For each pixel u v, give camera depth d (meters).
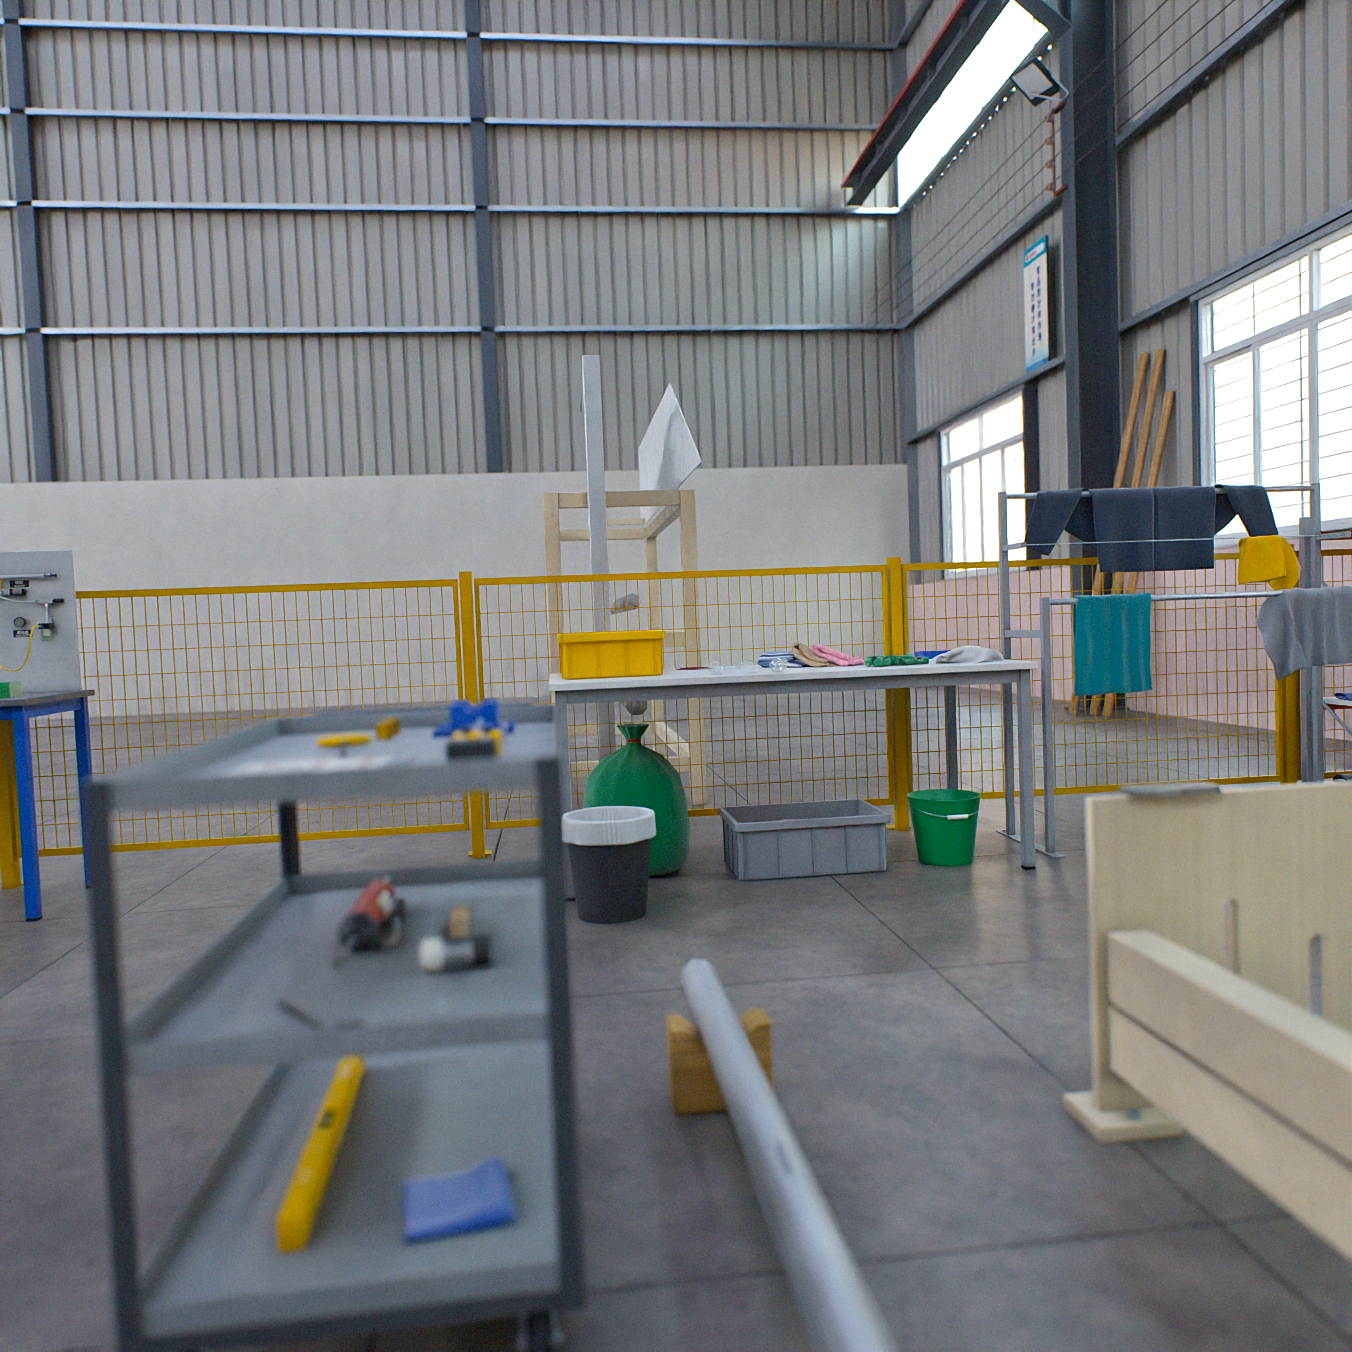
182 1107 2.302
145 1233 1.818
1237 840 2.065
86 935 3.700
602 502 5.213
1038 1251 1.667
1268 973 2.084
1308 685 5.067
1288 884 2.081
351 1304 1.329
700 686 3.928
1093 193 10.186
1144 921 2.049
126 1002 2.991
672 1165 1.972
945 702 4.857
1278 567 4.575
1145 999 1.909
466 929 1.770
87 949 3.529
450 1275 1.343
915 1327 1.501
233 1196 1.614
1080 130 10.145
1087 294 10.220
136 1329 1.297
